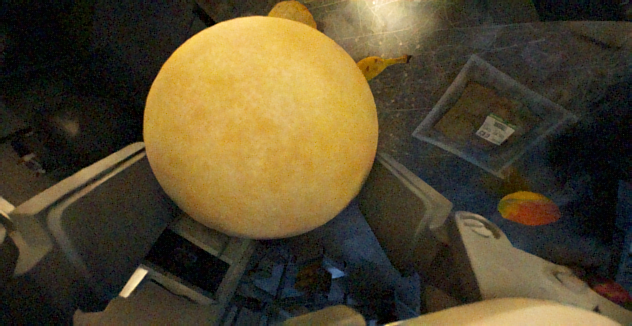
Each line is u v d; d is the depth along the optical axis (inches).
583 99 10.77
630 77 9.49
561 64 10.02
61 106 33.39
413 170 16.27
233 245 65.92
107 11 36.84
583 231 16.94
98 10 36.92
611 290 18.34
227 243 64.54
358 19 10.68
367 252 75.27
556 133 12.29
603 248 17.81
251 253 69.30
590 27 8.75
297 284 76.31
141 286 33.66
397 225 2.43
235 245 66.44
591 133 11.80
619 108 10.55
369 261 79.29
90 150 36.03
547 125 12.12
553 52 9.78
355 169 2.15
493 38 10.03
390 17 10.37
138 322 40.37
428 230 2.02
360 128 2.03
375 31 10.89
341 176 2.01
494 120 11.52
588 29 8.82
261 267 75.96
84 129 34.67
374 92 13.00
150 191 2.21
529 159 13.78
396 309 81.92
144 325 40.85
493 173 15.05
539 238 18.50
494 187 15.83
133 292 31.81
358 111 1.99
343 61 1.98
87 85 41.72
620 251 13.21
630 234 11.76
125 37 39.82
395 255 2.45
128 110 43.60
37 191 37.48
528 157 13.70
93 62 38.59
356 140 2.01
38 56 37.00
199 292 37.05
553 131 12.26
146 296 43.70
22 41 32.91
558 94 10.93
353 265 83.76
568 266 19.95
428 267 1.99
